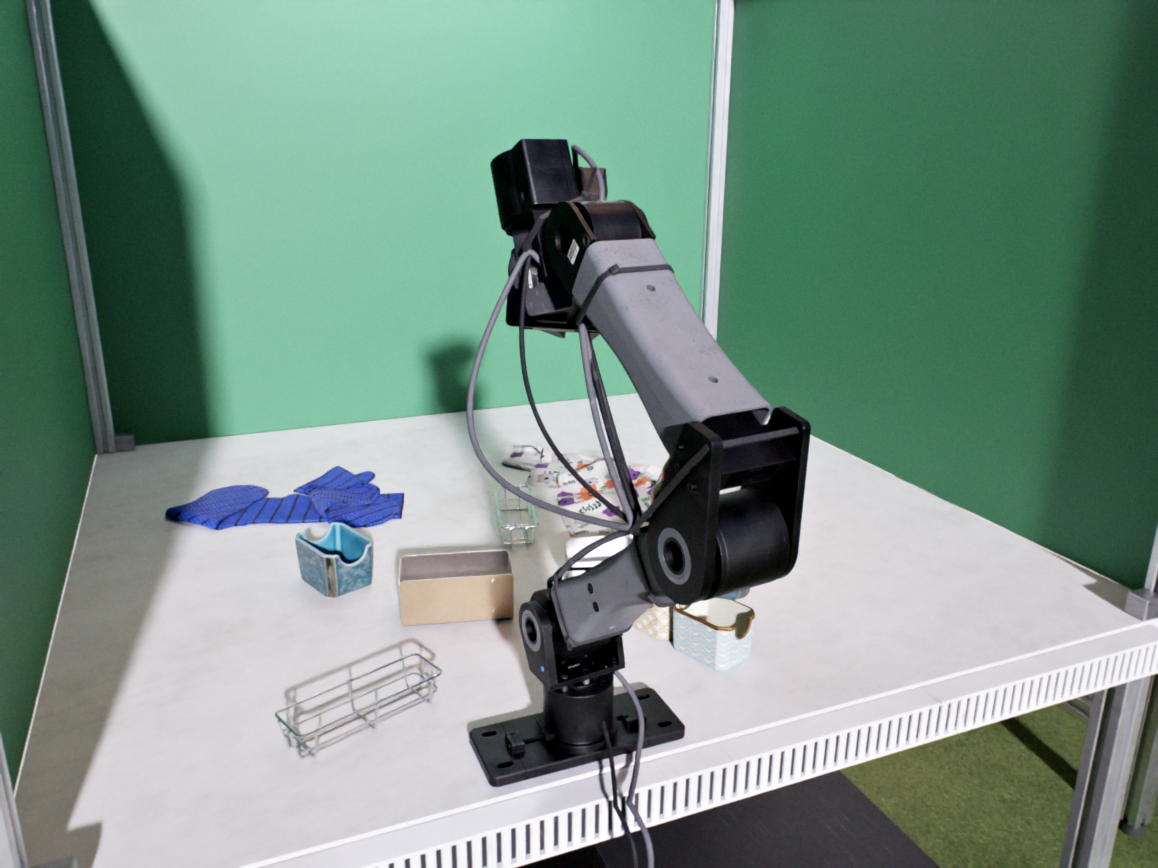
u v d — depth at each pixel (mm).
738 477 585
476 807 774
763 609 1097
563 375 1929
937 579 1177
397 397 1802
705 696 926
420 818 757
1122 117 1099
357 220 1679
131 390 1610
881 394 1544
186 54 1501
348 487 1373
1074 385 1199
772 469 591
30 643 907
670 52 1823
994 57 1259
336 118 1617
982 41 1275
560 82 1754
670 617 1017
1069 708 2024
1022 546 1275
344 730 867
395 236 1714
